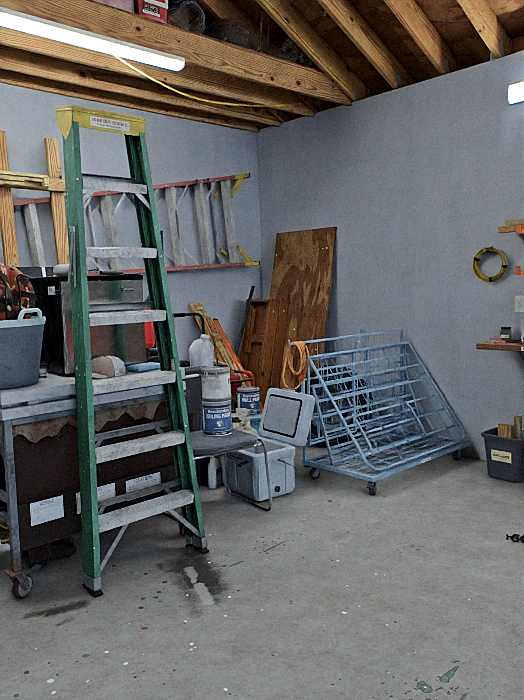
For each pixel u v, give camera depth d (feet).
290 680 7.103
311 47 15.722
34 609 8.864
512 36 14.219
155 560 10.264
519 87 13.647
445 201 15.339
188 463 10.498
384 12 14.598
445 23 14.398
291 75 15.484
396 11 13.666
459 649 7.603
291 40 16.375
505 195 14.259
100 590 9.225
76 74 14.559
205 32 14.918
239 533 11.241
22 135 14.873
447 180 15.251
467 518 11.635
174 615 8.554
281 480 13.003
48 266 15.458
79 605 8.920
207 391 11.900
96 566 9.160
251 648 7.733
